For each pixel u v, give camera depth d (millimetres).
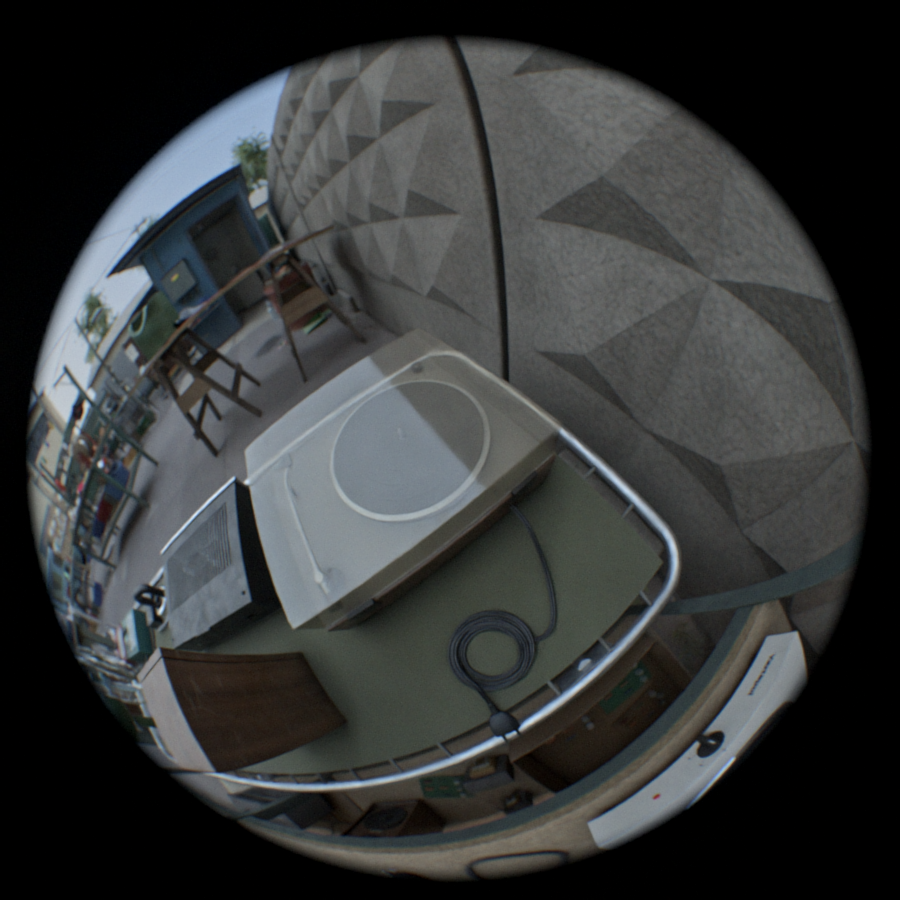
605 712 293
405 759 302
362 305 1566
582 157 130
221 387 1048
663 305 222
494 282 495
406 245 641
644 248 193
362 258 963
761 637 68
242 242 2802
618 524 306
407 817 137
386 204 524
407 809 174
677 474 363
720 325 163
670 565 262
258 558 321
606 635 406
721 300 143
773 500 163
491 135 182
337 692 242
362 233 794
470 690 233
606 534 304
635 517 533
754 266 68
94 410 628
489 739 191
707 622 370
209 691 95
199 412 1141
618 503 562
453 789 234
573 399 533
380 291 1111
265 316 2658
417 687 243
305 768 149
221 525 321
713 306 159
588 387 469
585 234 248
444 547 277
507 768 234
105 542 780
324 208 872
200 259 1612
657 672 305
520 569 306
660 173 80
